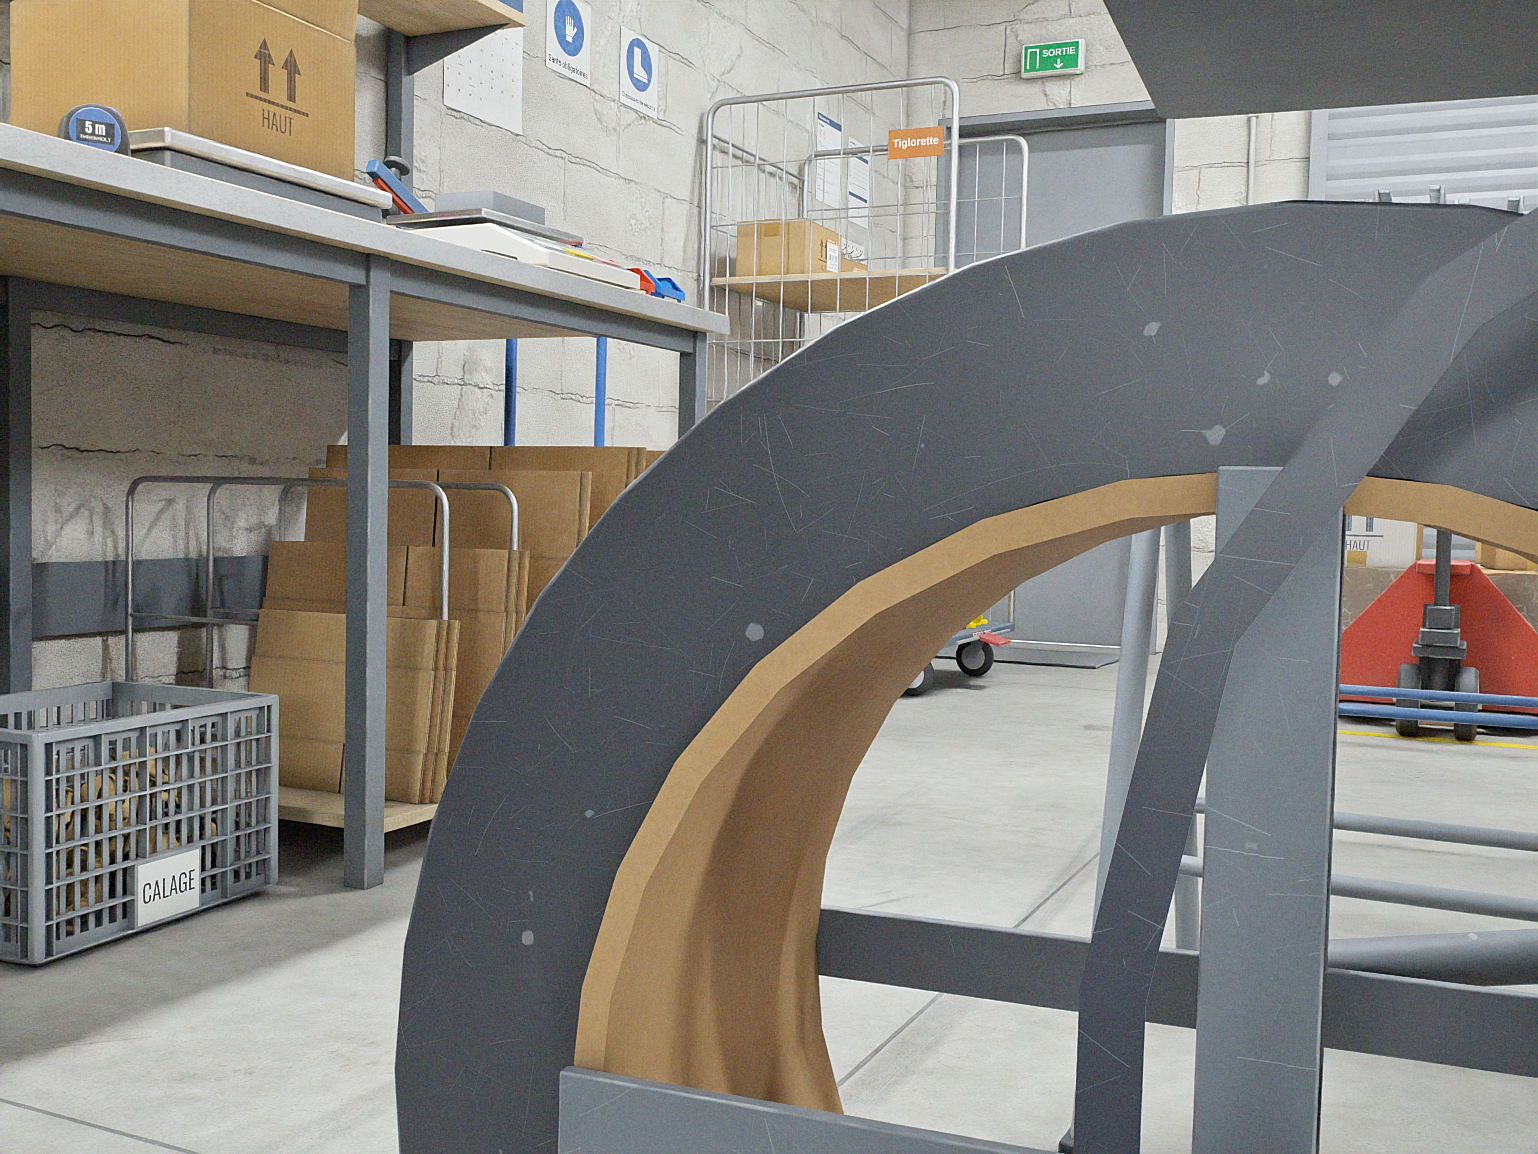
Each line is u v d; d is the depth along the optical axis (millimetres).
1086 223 5848
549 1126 470
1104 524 396
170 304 2616
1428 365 253
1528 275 248
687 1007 515
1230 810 381
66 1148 1243
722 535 441
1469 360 368
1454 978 592
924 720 3802
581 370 3902
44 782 1682
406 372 3184
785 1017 606
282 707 2334
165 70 1794
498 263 2210
